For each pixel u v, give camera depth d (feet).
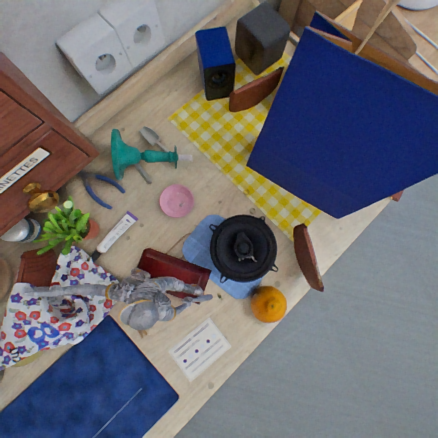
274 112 1.150
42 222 1.652
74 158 0.997
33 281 1.404
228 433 3.995
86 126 1.669
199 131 1.791
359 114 0.943
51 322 1.324
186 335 1.573
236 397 4.083
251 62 1.791
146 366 1.514
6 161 0.784
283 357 4.209
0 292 1.528
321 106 0.993
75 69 1.366
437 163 0.962
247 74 1.881
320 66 0.851
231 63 1.517
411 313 4.404
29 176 0.897
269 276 1.651
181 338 1.569
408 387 4.205
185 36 1.749
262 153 1.502
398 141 0.962
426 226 4.672
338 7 1.777
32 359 1.389
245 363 4.172
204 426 3.998
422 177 1.054
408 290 4.468
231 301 1.616
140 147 1.761
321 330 4.302
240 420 4.031
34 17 1.075
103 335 1.533
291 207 1.727
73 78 1.411
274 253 1.470
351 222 1.731
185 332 1.575
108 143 1.757
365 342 4.297
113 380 1.495
